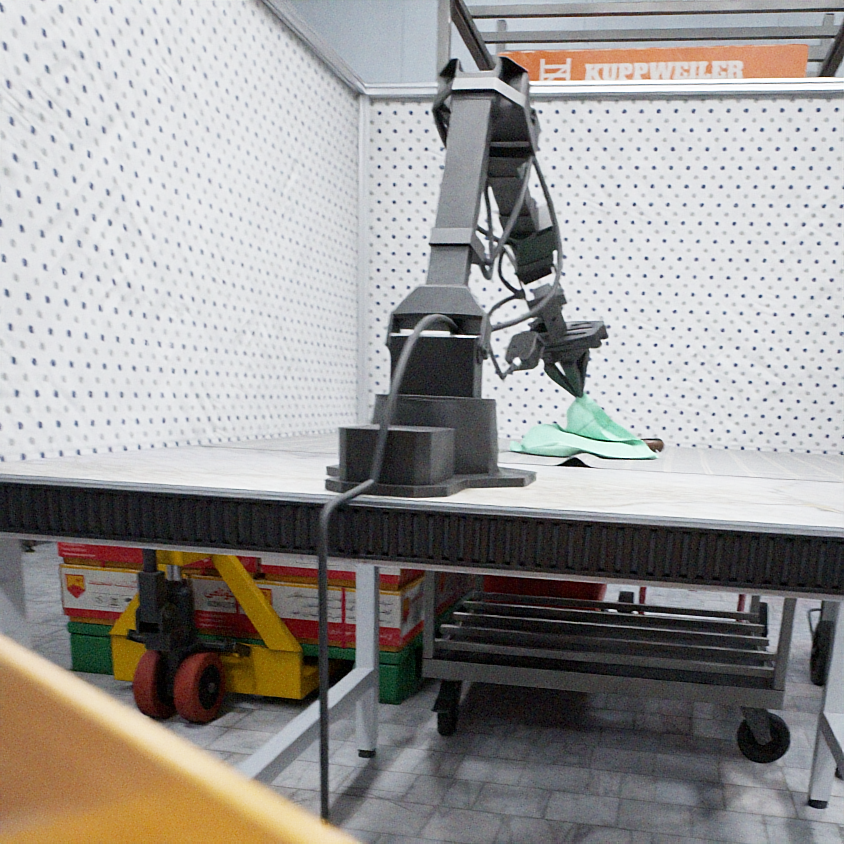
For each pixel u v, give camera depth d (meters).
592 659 2.215
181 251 1.239
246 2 1.350
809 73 2.324
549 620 2.526
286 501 0.756
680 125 1.750
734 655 2.304
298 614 2.528
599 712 2.568
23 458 0.972
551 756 2.239
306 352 1.690
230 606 2.562
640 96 1.749
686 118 1.745
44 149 0.959
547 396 1.929
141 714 2.399
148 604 2.174
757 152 1.738
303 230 1.626
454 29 5.060
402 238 1.896
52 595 3.652
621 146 1.777
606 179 1.798
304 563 2.486
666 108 1.746
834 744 1.809
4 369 0.932
